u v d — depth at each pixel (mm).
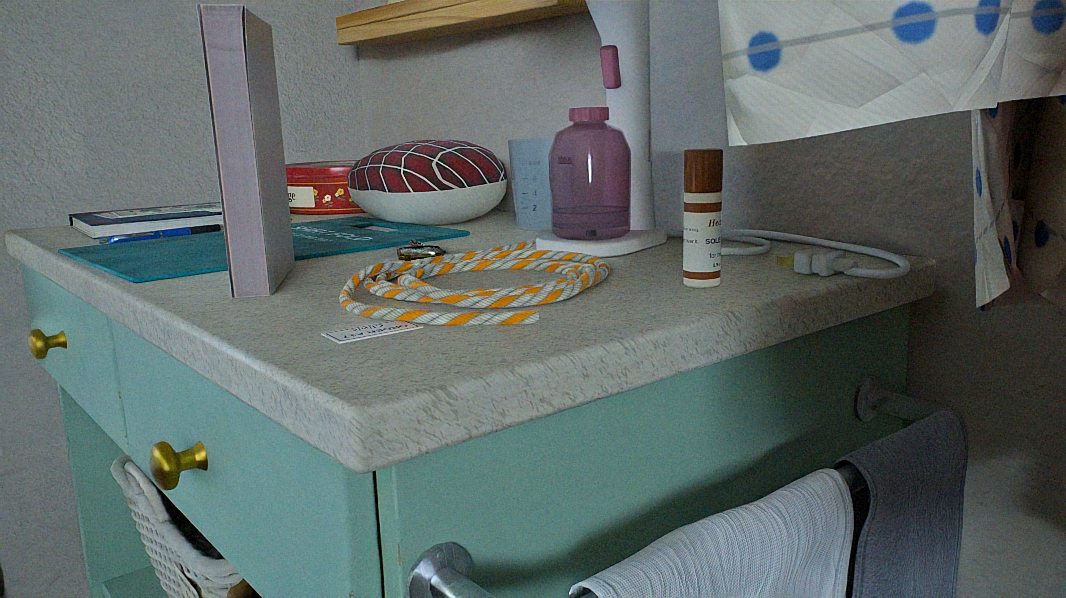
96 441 1077
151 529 973
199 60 1169
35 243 885
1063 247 185
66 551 1157
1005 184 178
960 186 640
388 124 1278
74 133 1088
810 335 578
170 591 1016
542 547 448
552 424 439
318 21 1266
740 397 539
